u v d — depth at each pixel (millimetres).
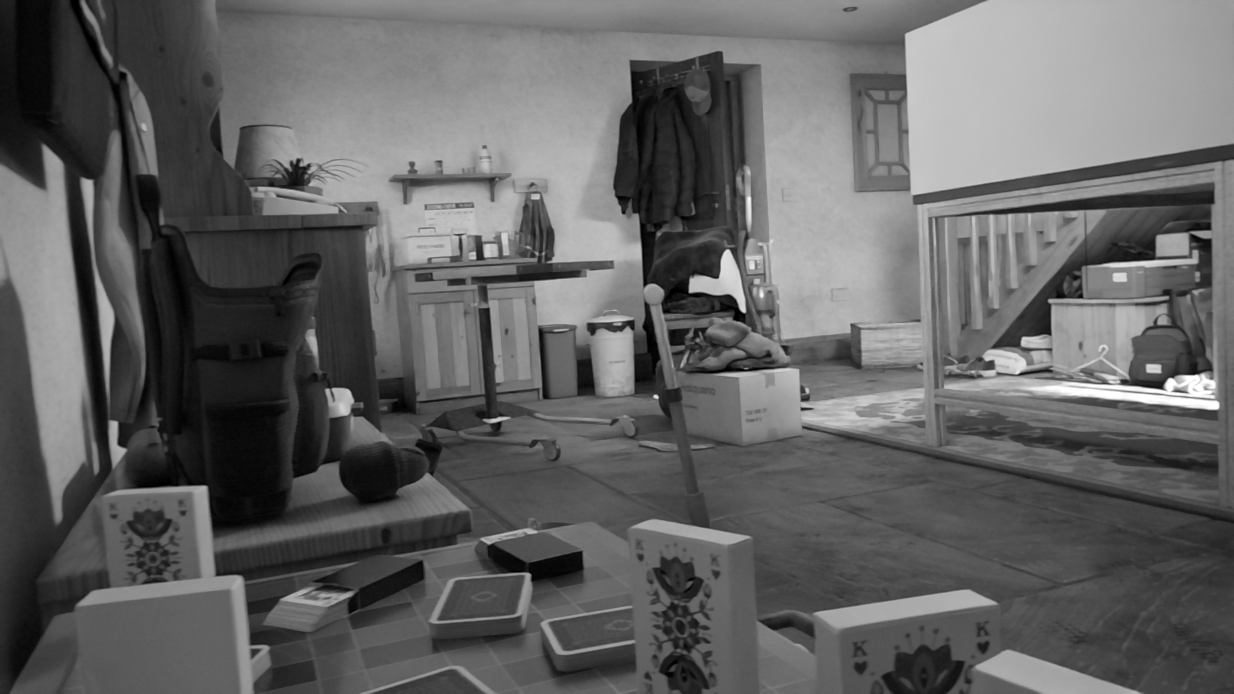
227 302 856
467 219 5560
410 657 565
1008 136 2852
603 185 5894
